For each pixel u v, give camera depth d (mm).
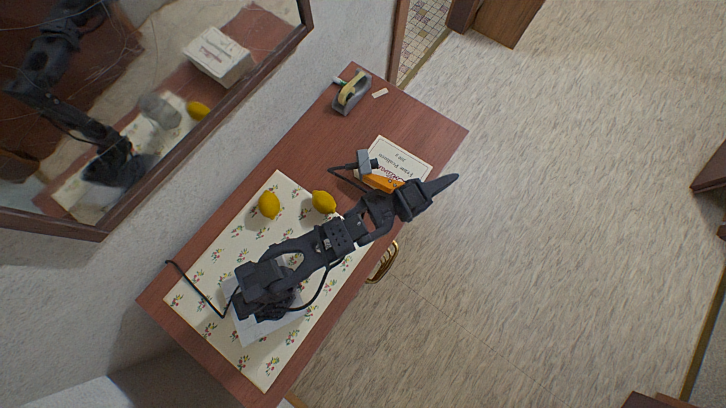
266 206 629
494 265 1428
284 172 705
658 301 1371
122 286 591
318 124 744
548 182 1556
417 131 735
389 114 751
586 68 1777
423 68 1789
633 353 1306
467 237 1471
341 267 635
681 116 1670
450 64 1796
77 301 516
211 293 622
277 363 580
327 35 674
